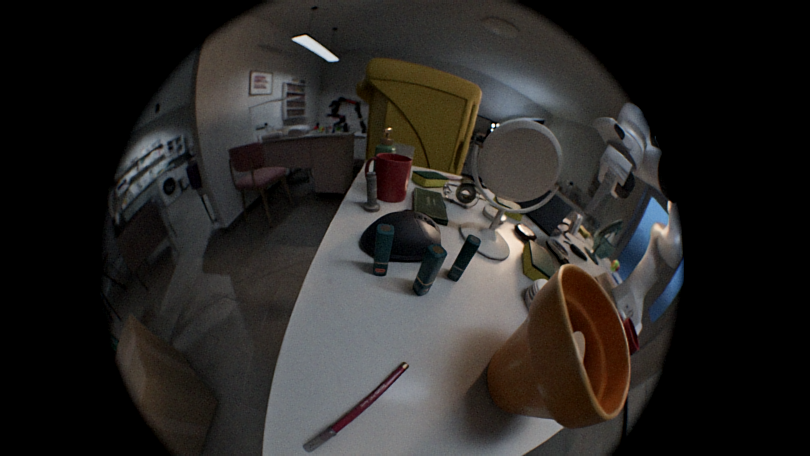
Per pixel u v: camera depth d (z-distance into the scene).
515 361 0.105
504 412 0.119
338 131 1.321
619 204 0.954
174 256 0.937
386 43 1.304
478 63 1.372
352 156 1.831
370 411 0.122
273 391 0.114
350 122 2.507
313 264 0.230
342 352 0.158
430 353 0.168
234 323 0.772
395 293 0.216
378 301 0.205
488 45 0.731
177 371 0.290
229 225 1.290
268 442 0.076
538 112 1.977
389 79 0.543
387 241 0.187
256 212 1.576
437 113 0.730
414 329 0.186
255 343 0.737
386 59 0.450
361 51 1.575
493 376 0.135
